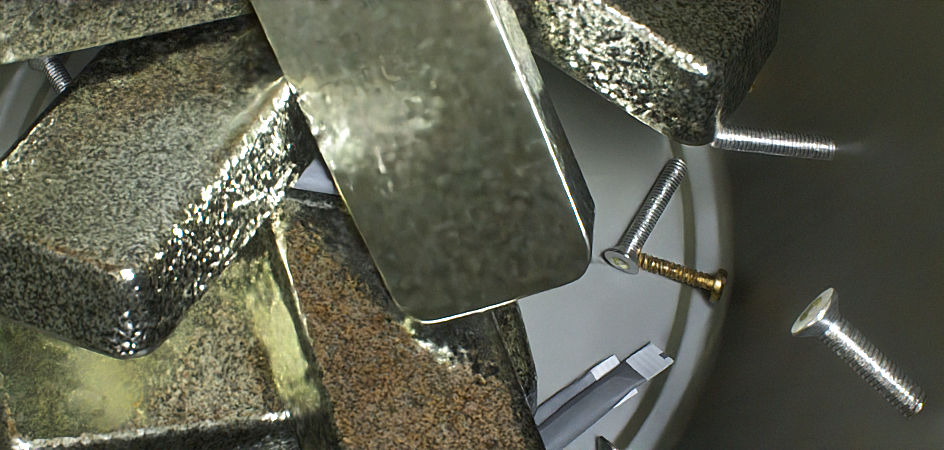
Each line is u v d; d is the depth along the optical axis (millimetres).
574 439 474
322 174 420
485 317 420
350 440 401
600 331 481
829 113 417
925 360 319
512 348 451
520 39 386
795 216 438
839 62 408
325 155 405
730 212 491
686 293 486
